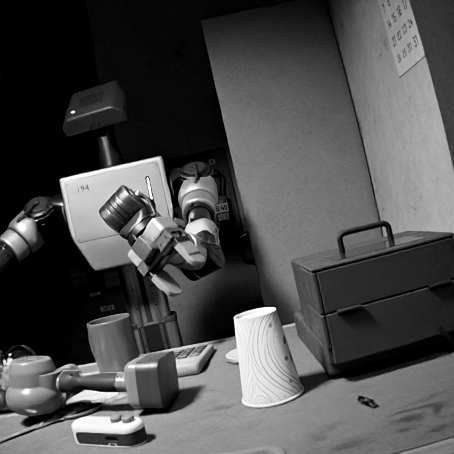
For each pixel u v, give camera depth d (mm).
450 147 425
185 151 2678
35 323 3345
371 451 449
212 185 1457
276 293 1633
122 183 1444
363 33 1324
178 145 2679
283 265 1631
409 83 1087
